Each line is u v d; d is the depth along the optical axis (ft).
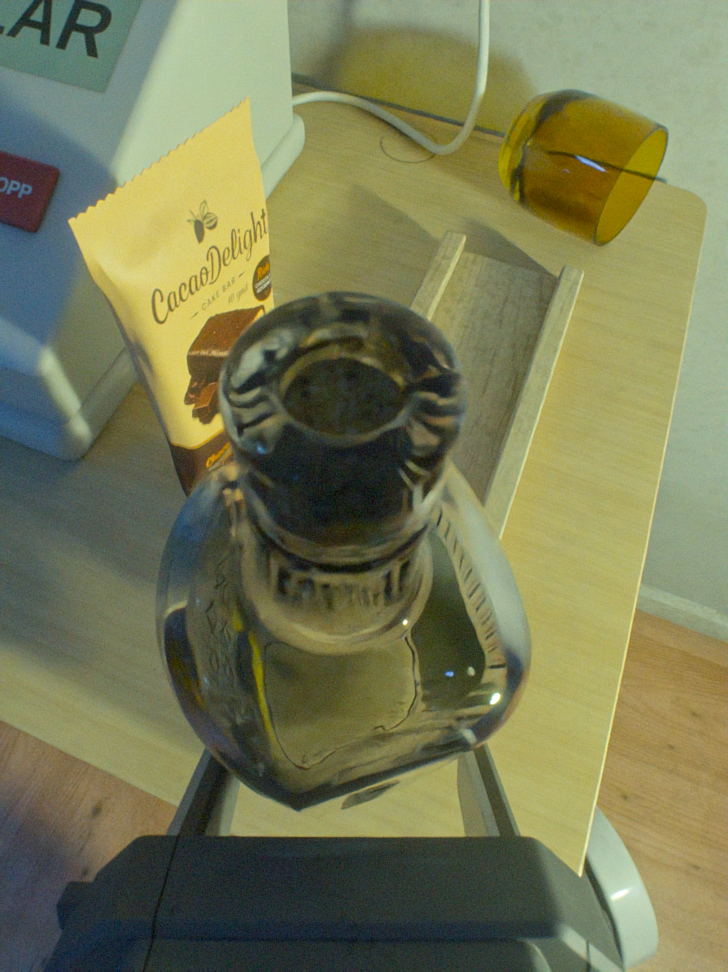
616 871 2.309
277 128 1.358
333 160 1.552
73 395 1.017
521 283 1.342
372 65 1.649
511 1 1.409
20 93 0.965
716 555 2.854
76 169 0.942
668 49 1.368
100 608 1.000
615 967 0.410
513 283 1.342
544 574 1.050
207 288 0.745
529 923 0.402
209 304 0.766
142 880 0.435
